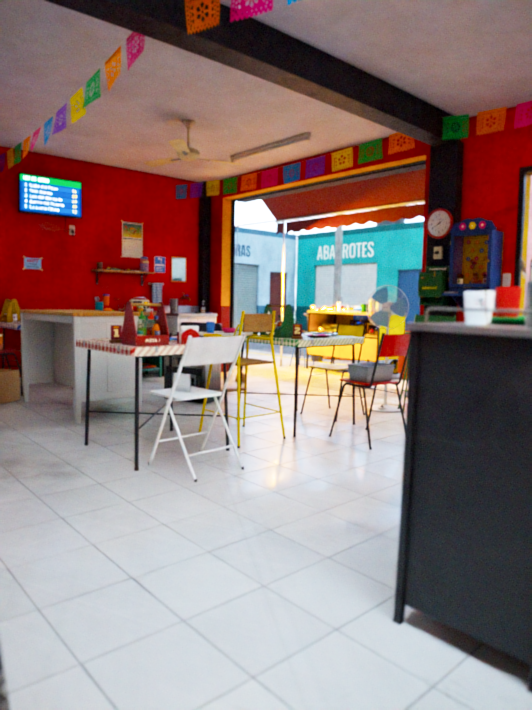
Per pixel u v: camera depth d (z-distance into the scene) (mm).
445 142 4673
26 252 6120
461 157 4707
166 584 1888
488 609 1447
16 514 2460
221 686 1376
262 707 1304
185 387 3300
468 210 4725
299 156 6135
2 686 1000
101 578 1914
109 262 6813
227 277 7584
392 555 2144
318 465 3344
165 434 4039
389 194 6640
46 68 3810
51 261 6323
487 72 3725
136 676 1404
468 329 1436
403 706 1310
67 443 3715
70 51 3542
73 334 4198
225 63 3210
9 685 1344
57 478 2981
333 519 2503
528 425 1345
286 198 7793
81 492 2777
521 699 1327
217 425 4372
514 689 1365
